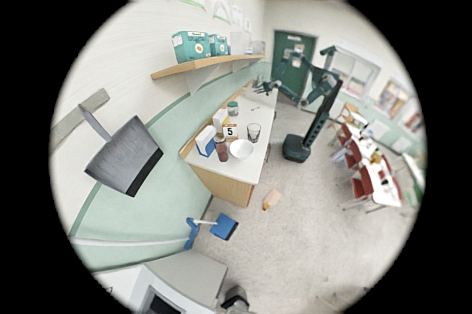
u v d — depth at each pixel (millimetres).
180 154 560
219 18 385
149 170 356
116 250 192
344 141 1448
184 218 768
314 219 1053
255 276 712
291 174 1492
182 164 646
